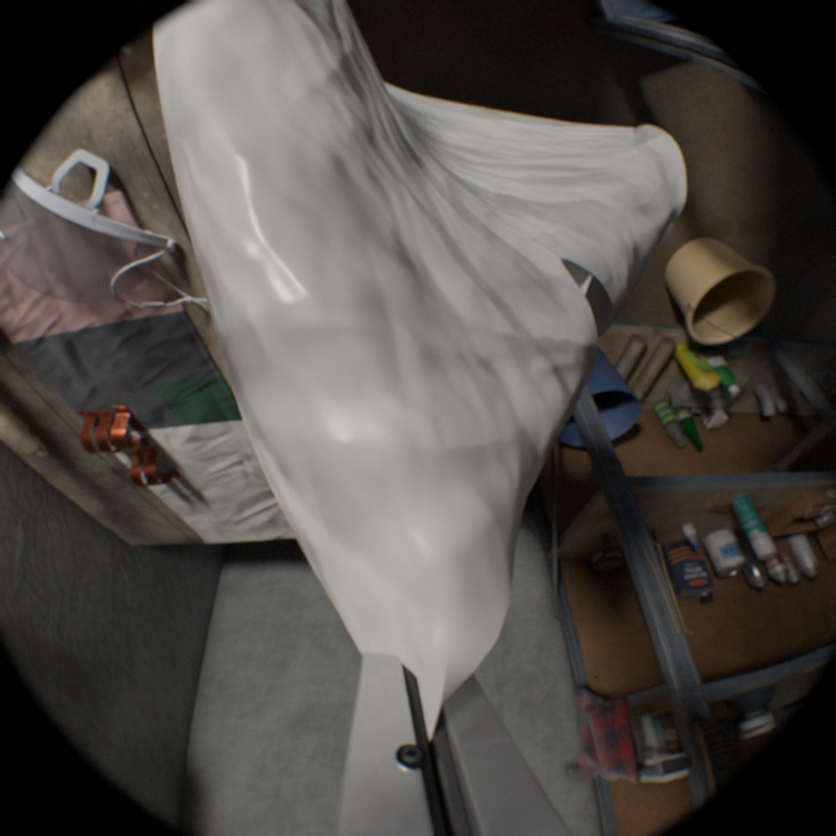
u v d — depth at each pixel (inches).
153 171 12.05
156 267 14.52
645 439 64.15
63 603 24.61
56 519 25.21
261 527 30.22
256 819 31.51
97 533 28.85
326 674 40.63
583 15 32.44
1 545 20.48
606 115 39.57
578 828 32.73
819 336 63.51
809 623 45.47
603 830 31.92
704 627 45.21
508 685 41.34
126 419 20.04
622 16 28.27
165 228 13.52
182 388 19.26
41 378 18.16
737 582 49.18
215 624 42.56
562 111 39.36
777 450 65.30
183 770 32.99
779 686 35.50
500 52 35.25
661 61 35.14
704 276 45.67
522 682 41.61
